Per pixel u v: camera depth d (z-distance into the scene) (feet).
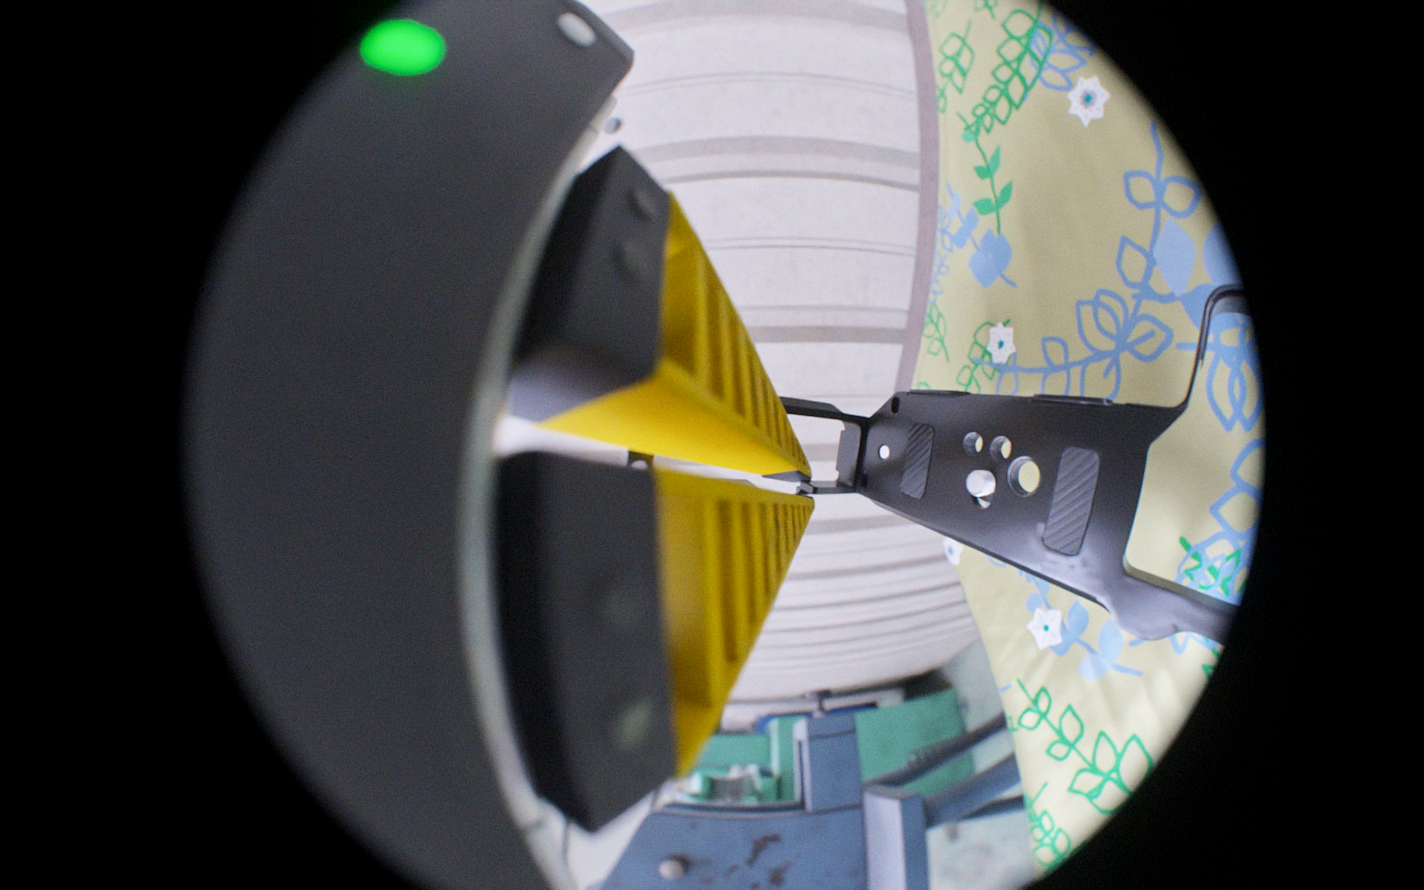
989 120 0.213
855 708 5.319
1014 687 0.248
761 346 0.797
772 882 0.414
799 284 0.695
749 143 0.515
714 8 0.291
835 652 2.374
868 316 0.782
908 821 0.405
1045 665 0.213
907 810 0.439
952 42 0.168
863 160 0.535
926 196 0.453
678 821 0.663
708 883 0.424
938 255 0.473
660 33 0.322
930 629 2.193
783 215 0.598
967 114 0.246
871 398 0.871
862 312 0.777
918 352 0.623
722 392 0.164
